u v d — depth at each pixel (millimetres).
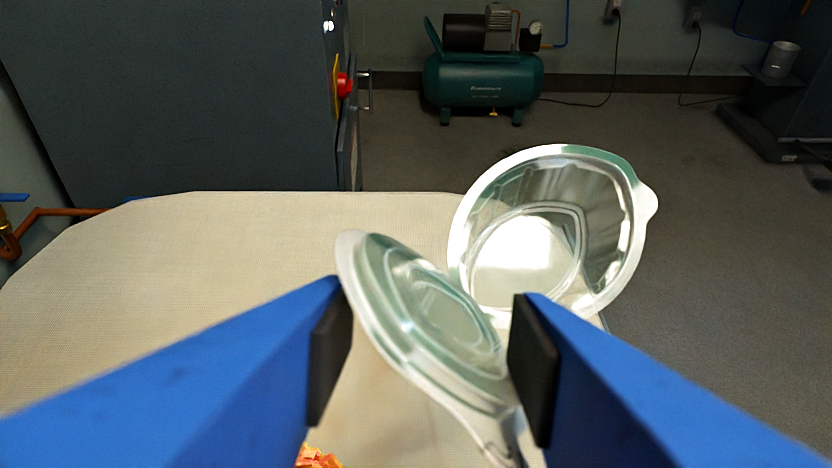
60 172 1056
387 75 2663
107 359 289
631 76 2721
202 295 327
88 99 958
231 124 1003
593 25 2546
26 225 1017
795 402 1371
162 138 1016
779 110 2335
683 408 50
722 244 1851
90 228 372
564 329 77
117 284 332
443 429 263
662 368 62
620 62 2673
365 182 2072
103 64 918
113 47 900
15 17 862
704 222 1945
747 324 1570
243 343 58
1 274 991
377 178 2096
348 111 1194
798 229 1931
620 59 2663
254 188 1100
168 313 315
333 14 1008
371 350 299
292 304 78
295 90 964
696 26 2477
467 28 2201
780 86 2329
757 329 1557
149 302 321
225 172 1072
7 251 958
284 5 867
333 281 98
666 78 2736
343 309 91
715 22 2561
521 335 93
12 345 294
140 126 998
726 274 1734
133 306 318
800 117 2255
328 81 958
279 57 923
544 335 81
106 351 293
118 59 913
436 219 392
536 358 80
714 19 2551
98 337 300
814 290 1690
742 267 1763
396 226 385
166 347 54
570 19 2523
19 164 1039
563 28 2549
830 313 1615
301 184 1098
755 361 1467
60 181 1167
